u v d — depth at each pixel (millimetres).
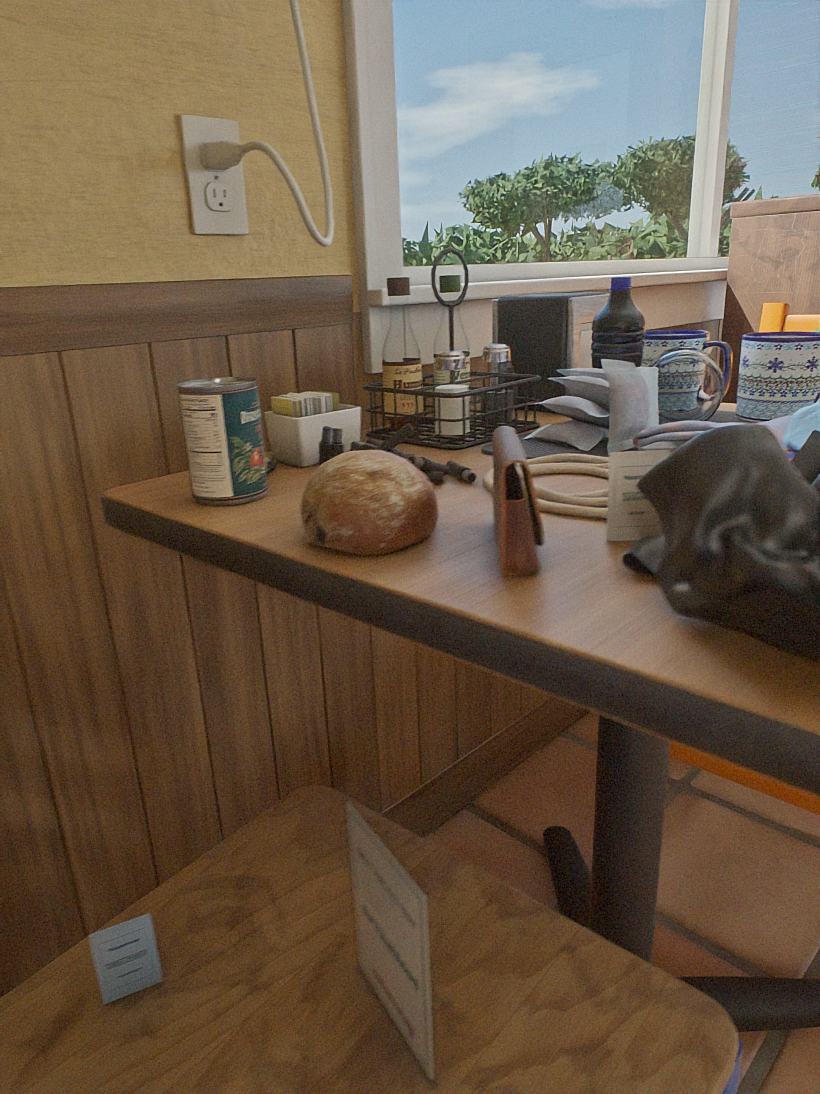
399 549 527
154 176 774
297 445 769
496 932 580
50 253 719
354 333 999
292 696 1051
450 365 825
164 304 802
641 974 540
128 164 754
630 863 841
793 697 330
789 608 330
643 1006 517
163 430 835
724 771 1096
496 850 1299
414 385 884
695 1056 482
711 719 336
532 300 988
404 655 1204
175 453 850
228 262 852
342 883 634
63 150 709
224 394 625
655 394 796
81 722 836
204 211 814
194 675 929
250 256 870
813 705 323
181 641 906
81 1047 506
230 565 582
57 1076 488
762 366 855
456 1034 503
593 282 1296
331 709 1112
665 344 927
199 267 829
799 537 376
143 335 795
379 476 518
